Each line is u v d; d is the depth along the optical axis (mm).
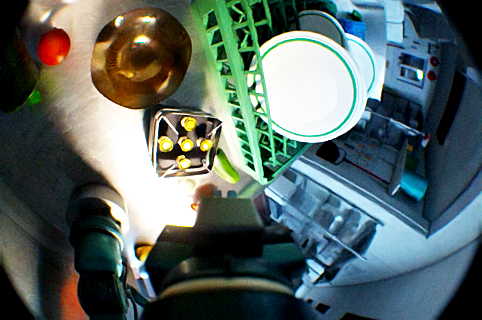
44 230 136
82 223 158
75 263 111
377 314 701
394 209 926
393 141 1458
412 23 727
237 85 254
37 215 134
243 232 57
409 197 963
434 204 652
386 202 1008
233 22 248
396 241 923
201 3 176
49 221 164
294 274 58
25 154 106
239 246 57
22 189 105
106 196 227
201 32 231
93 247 145
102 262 141
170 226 87
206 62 281
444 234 377
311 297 4267
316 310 2610
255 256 58
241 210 73
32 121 106
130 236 332
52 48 69
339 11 457
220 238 56
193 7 195
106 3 111
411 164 1075
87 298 78
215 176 436
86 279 101
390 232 980
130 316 191
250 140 335
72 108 160
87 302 74
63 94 138
